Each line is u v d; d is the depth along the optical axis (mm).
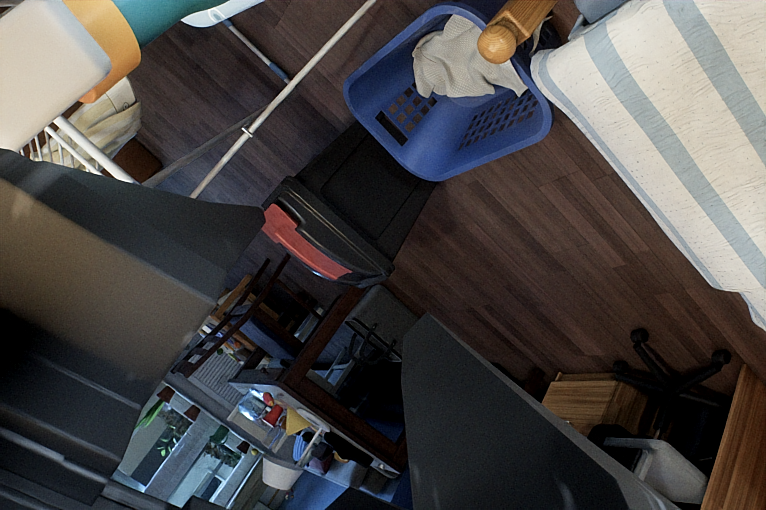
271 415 2895
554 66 731
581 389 2483
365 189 1753
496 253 2178
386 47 1250
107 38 138
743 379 1904
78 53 113
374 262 1675
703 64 609
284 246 1756
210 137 2617
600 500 87
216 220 81
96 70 117
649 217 1628
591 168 1593
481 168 1831
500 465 106
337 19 1614
